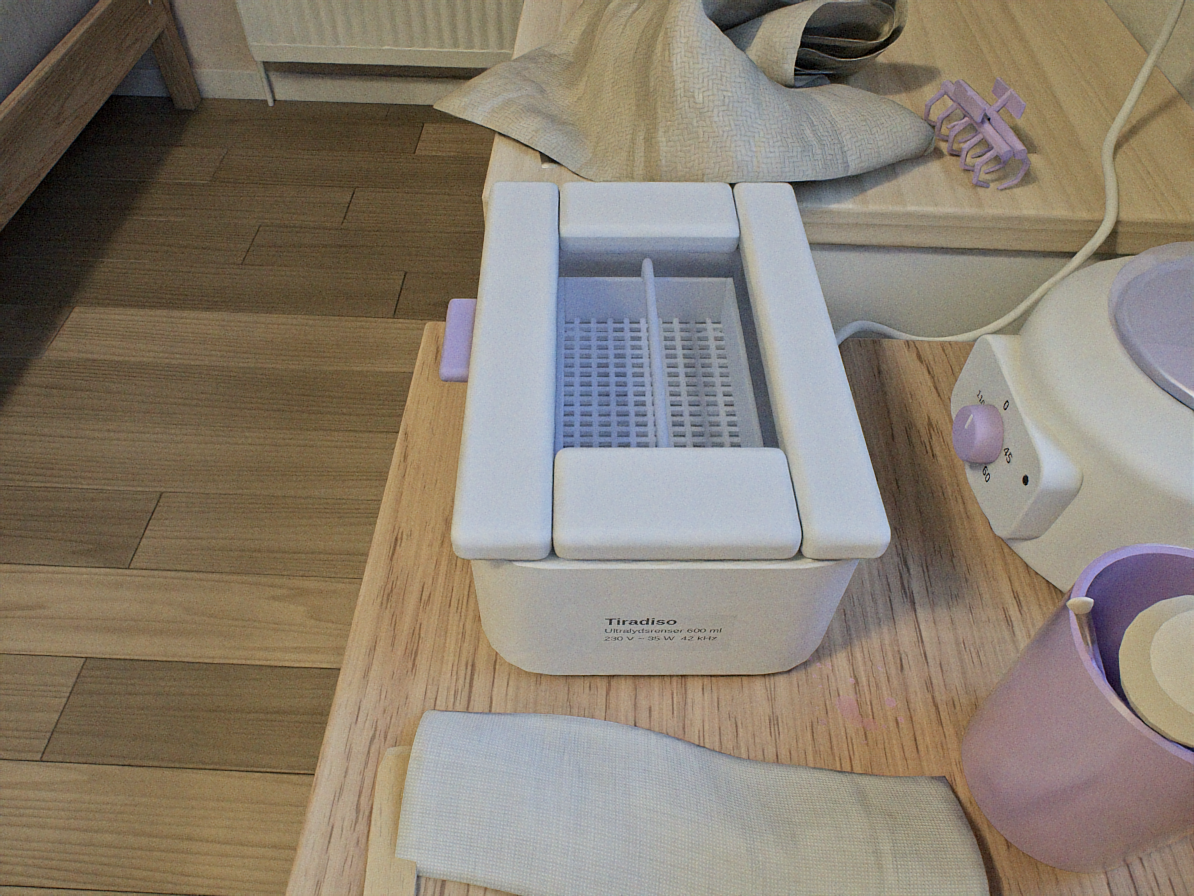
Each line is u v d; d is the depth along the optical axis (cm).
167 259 170.9
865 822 30.1
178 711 110.9
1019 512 34.9
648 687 34.7
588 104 52.5
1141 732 22.9
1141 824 25.7
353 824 31.2
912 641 36.1
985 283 52.1
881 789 31.6
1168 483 30.9
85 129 202.1
